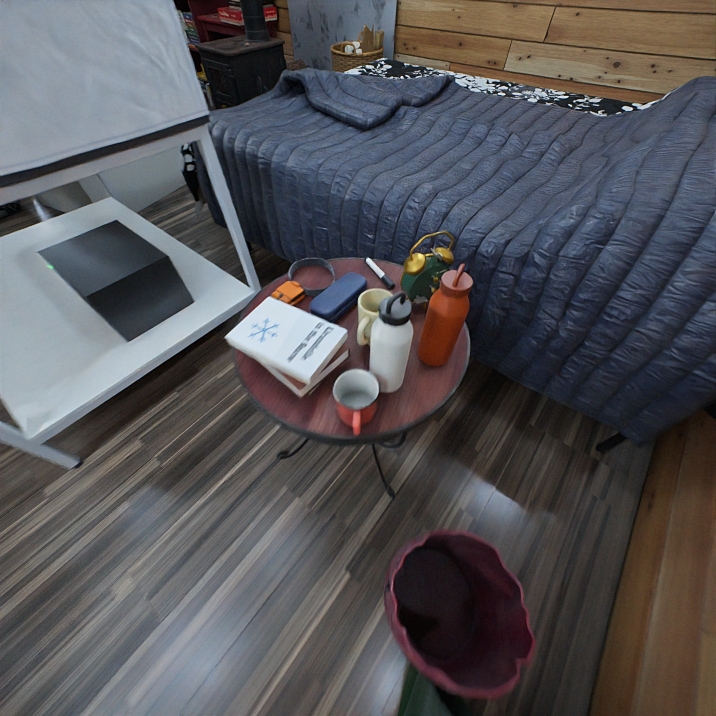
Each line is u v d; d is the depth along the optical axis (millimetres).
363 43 2167
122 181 1980
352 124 1246
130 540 983
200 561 948
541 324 818
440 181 981
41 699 789
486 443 1160
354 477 1089
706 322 643
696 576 720
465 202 877
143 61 707
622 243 683
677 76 1677
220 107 2459
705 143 732
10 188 662
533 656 825
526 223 820
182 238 1946
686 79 1666
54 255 1101
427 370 675
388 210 940
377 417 610
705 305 639
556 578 921
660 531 888
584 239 709
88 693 793
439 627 852
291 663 817
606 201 706
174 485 1077
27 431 954
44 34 591
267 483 1078
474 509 1028
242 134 1192
